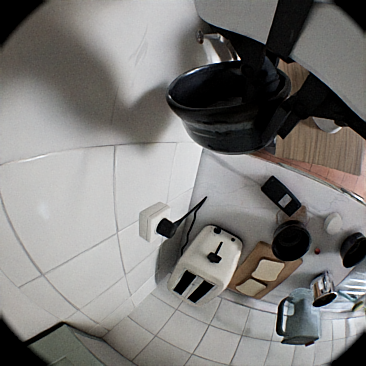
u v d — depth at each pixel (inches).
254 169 14.79
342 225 10.03
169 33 5.77
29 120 2.45
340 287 9.63
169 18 4.90
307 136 13.34
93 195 6.20
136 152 8.06
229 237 16.65
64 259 4.90
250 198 15.73
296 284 14.23
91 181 5.88
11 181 2.23
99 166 6.07
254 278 16.54
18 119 2.00
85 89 4.02
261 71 2.29
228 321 14.75
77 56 2.84
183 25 6.10
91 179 5.85
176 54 7.35
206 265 12.36
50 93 2.77
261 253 15.61
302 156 14.32
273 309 15.58
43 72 2.04
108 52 3.85
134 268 11.93
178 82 5.15
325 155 12.53
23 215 2.82
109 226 7.78
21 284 2.01
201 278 12.31
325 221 11.28
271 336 10.51
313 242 12.48
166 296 18.51
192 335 12.21
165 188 12.57
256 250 15.87
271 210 14.77
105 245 7.78
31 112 2.40
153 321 13.61
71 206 5.11
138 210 10.07
